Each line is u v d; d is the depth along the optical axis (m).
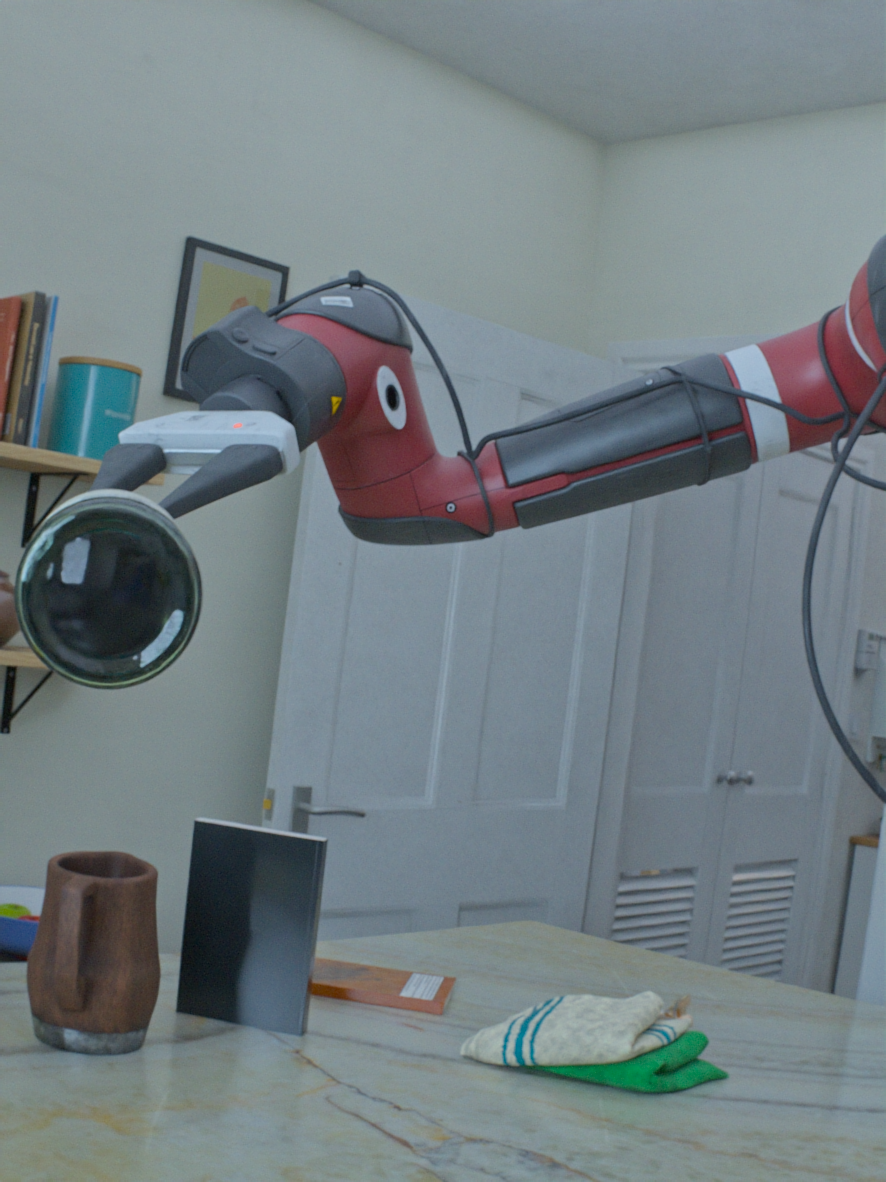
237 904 1.490
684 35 2.767
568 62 2.993
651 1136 1.260
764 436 1.071
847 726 4.446
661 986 1.894
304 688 2.700
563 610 3.187
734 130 3.221
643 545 3.414
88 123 2.483
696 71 2.944
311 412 0.965
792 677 4.234
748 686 4.046
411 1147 1.171
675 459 1.072
